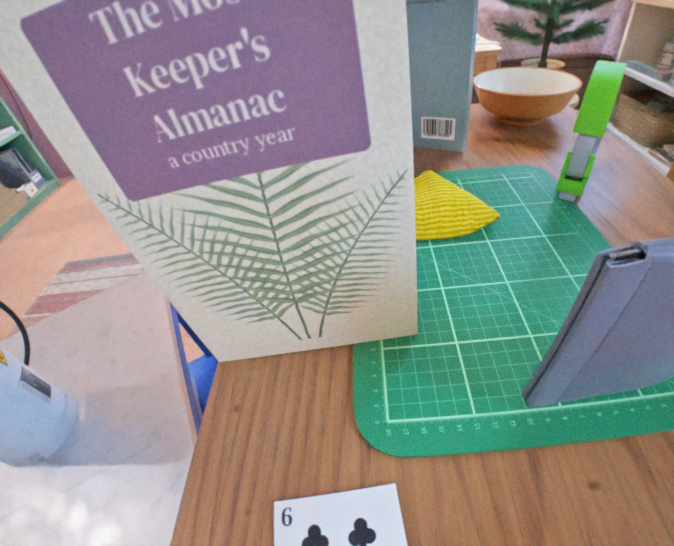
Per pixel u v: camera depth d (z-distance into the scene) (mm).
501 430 175
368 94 117
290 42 103
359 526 154
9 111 1702
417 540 148
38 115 111
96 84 106
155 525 276
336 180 141
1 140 1679
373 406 196
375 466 175
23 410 301
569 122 431
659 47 1155
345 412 199
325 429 193
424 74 362
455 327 226
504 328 219
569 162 284
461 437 176
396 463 174
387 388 203
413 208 153
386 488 164
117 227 151
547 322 217
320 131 126
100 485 306
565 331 134
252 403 211
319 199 148
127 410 364
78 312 500
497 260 264
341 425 193
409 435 181
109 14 92
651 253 99
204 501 173
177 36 99
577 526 140
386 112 122
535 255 261
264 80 111
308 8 97
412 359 214
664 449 154
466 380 198
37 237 1593
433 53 342
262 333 216
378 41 105
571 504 147
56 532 277
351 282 186
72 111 112
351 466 177
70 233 1547
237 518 165
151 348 425
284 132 125
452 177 361
